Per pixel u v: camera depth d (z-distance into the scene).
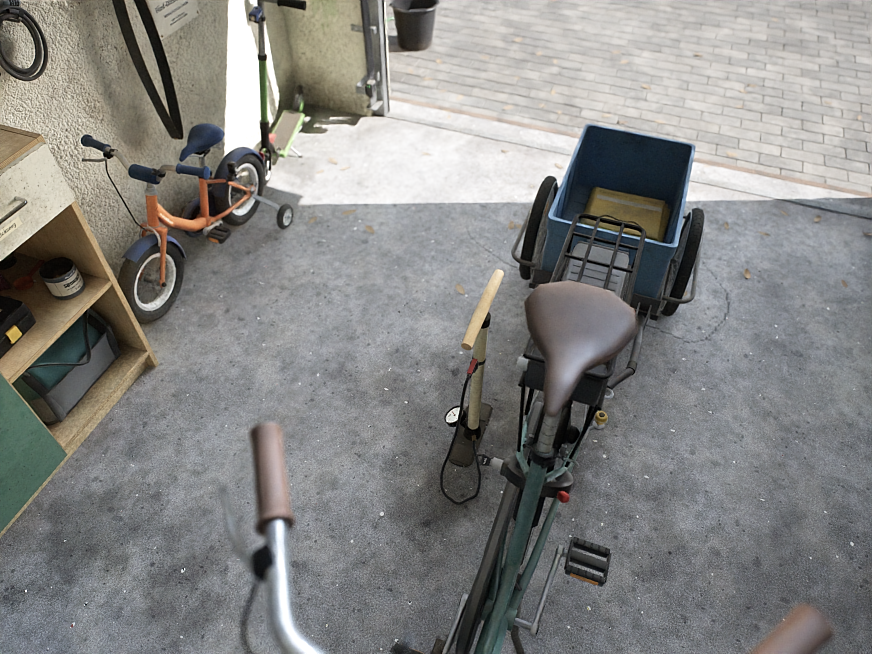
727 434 2.065
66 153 2.117
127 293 2.147
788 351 2.299
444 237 2.691
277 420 2.080
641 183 2.442
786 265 2.601
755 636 1.659
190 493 1.906
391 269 2.558
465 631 1.312
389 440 2.035
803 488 1.941
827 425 2.092
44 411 1.885
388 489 1.922
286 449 2.009
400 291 2.477
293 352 2.269
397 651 0.581
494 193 2.897
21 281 1.884
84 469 1.955
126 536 1.816
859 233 2.741
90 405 2.005
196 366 2.222
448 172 3.000
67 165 2.133
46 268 1.837
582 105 3.418
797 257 2.634
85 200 2.242
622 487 1.936
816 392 2.180
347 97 3.279
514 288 2.495
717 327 2.372
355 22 2.966
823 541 1.831
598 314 1.071
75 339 1.940
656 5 4.292
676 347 2.306
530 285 2.182
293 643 0.573
